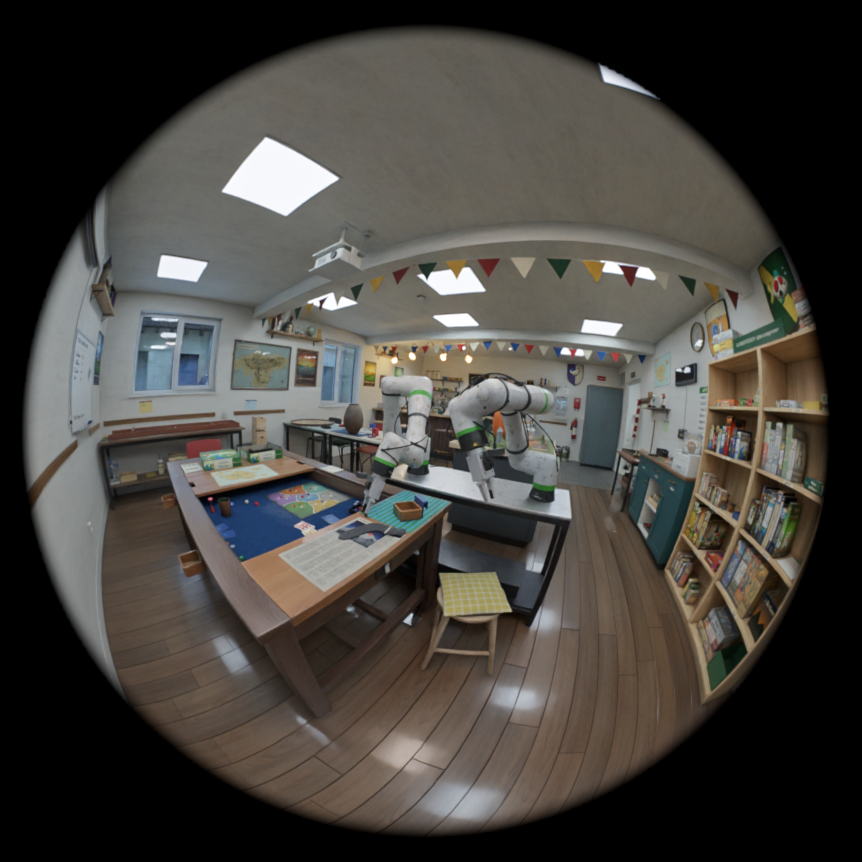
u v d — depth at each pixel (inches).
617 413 192.18
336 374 198.36
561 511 44.02
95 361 32.01
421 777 9.62
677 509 51.98
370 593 56.90
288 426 155.15
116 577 20.09
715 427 39.80
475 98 13.06
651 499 78.73
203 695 11.80
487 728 19.84
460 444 33.45
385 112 17.34
